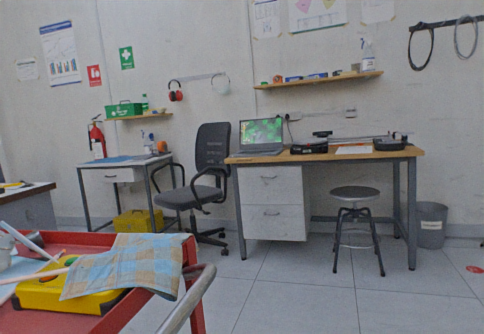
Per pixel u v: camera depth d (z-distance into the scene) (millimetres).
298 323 1495
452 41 2046
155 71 2732
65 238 628
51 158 3285
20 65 3174
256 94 2502
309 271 1957
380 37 2166
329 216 2438
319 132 2290
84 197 2625
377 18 2149
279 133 2191
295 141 2012
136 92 2829
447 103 2120
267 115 2507
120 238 573
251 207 2073
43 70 3099
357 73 2165
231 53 2501
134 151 2955
